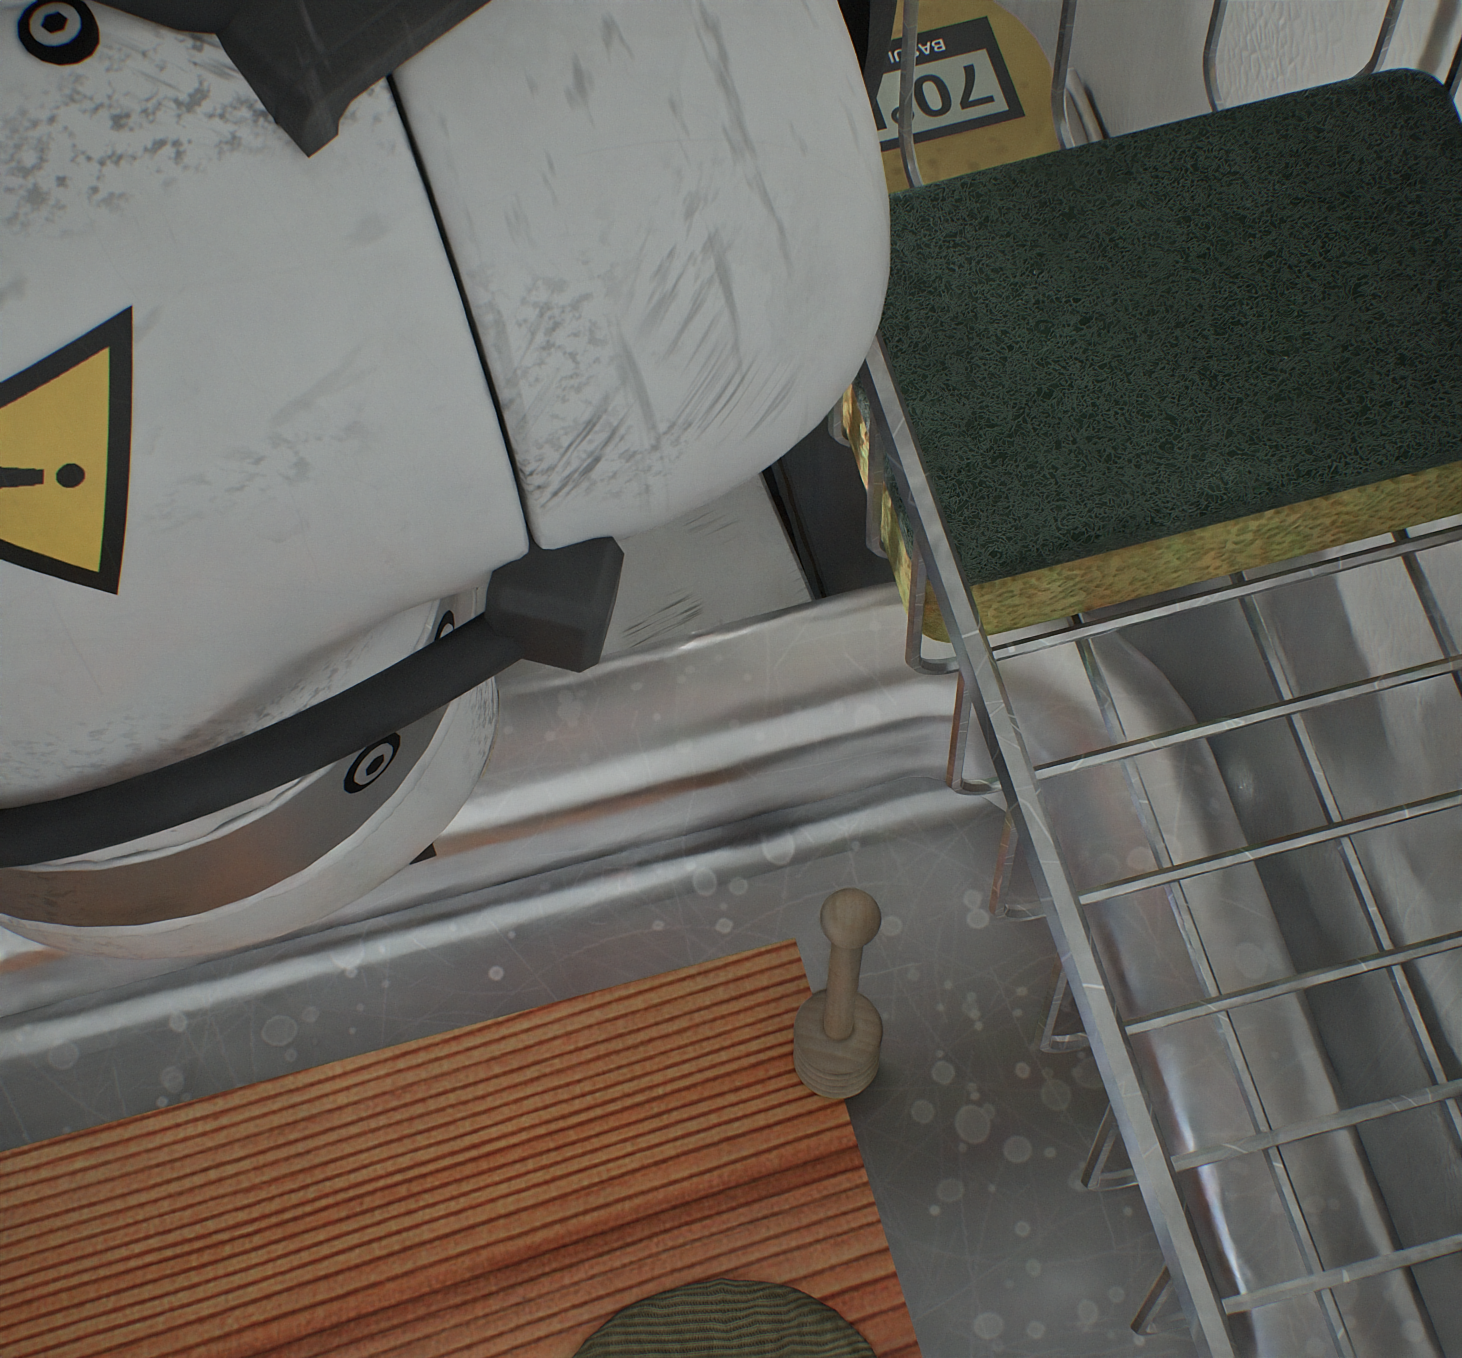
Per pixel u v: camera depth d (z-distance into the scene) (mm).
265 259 215
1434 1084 409
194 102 214
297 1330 616
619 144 222
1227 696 699
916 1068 638
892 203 435
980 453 417
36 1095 643
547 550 248
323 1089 638
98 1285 622
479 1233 623
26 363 209
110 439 213
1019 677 624
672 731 622
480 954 653
